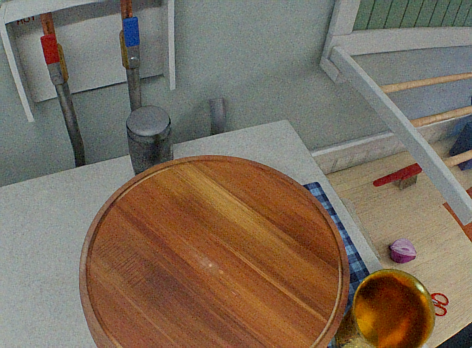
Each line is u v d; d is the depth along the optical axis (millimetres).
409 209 1165
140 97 669
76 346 461
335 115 1021
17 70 523
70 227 576
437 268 1034
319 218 499
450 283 1004
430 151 615
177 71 727
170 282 427
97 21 571
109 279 421
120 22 590
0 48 538
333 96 958
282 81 853
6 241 545
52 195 609
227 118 876
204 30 680
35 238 556
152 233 465
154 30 627
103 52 619
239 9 672
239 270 444
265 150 713
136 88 649
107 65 641
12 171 737
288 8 708
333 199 655
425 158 619
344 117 1043
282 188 525
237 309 413
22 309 481
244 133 736
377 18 795
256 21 706
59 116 692
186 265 442
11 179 751
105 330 384
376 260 585
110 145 800
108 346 371
